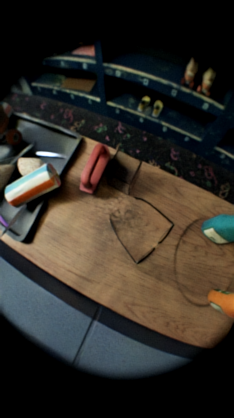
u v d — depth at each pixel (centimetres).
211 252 40.1
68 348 25.8
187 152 152.3
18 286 28.9
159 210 43.3
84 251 39.9
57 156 47.0
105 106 150.6
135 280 38.0
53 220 42.1
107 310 35.3
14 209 42.4
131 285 37.7
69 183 45.3
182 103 146.5
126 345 26.3
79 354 25.6
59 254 39.6
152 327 34.8
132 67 108.3
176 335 34.2
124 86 154.9
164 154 151.0
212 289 36.6
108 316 32.2
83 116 164.3
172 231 41.6
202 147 139.9
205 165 148.5
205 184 142.5
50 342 26.0
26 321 26.9
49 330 26.7
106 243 40.5
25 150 46.2
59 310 27.9
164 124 138.8
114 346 26.2
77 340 26.4
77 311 28.0
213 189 141.2
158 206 43.6
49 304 28.2
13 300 28.0
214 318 35.1
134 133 157.8
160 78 104.6
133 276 38.3
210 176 145.1
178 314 35.7
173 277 38.3
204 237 41.2
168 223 42.2
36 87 161.4
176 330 34.6
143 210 43.2
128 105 146.1
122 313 35.8
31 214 42.1
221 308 30.2
